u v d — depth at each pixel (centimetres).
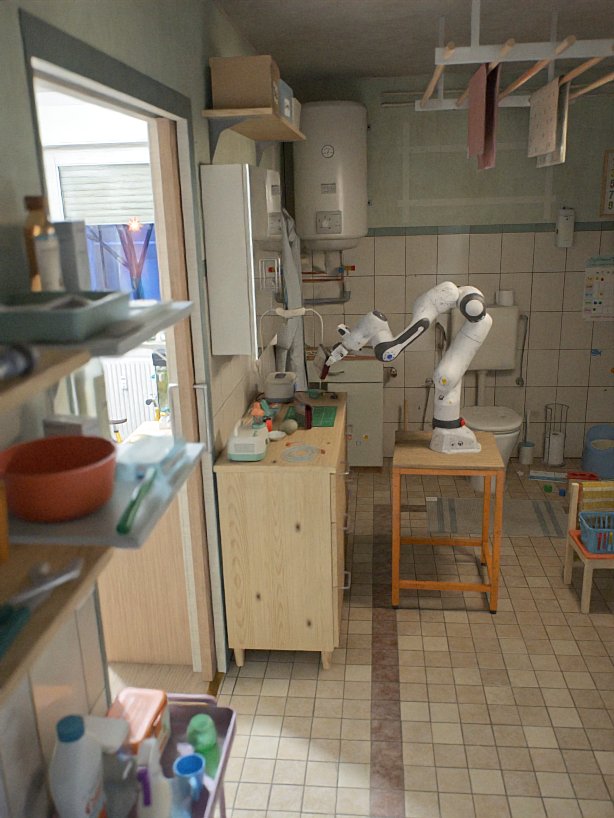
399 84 438.5
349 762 234.5
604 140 436.7
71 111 459.8
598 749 236.6
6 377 74.1
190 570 269.3
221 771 137.6
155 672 282.3
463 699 261.9
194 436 248.3
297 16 288.5
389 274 471.4
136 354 503.4
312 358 456.7
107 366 495.4
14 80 117.3
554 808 214.4
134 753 135.3
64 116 461.1
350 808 216.6
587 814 212.0
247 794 222.9
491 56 197.6
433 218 458.9
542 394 484.6
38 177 125.6
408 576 347.9
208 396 250.5
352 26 308.2
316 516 260.0
